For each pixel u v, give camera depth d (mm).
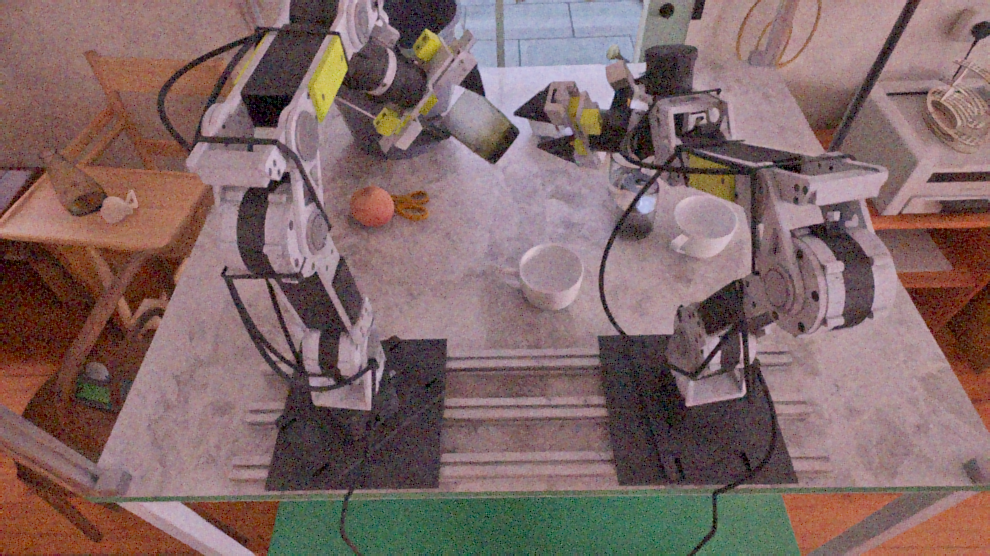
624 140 627
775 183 464
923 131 1479
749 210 493
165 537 1582
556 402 810
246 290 996
